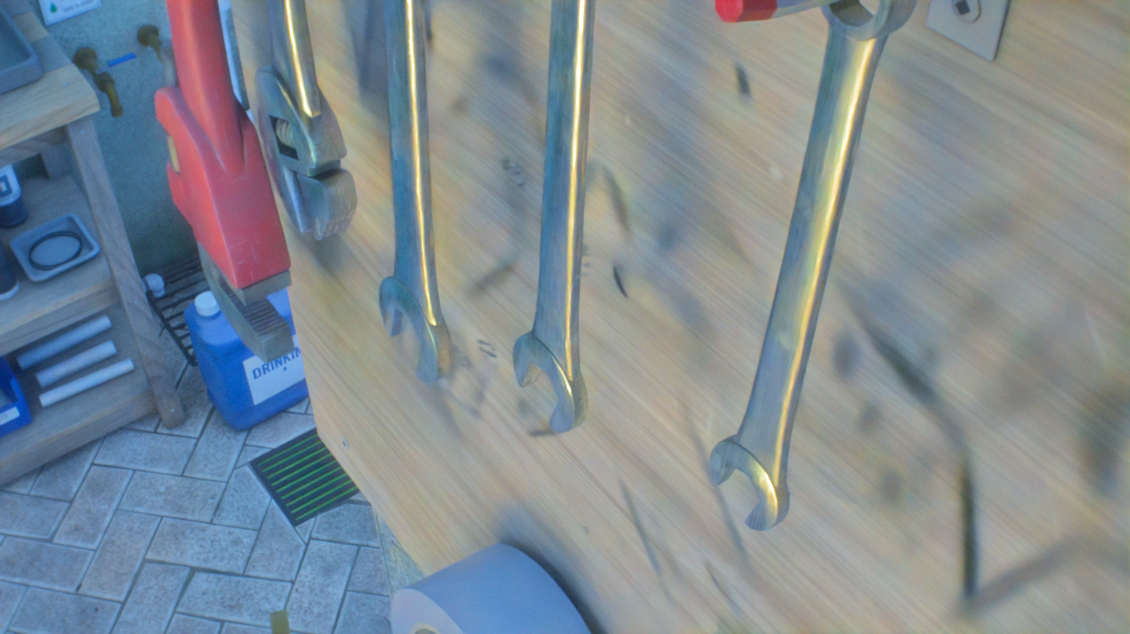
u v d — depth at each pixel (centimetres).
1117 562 22.6
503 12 34.0
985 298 22.9
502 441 49.0
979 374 24.0
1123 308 20.1
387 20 31.6
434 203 44.3
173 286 264.6
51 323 204.9
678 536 39.1
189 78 47.9
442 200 43.6
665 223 31.7
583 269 36.7
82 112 178.6
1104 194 19.5
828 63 19.0
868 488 29.0
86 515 216.4
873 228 24.9
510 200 38.9
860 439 28.5
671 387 35.2
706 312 31.9
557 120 26.5
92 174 188.4
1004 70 20.2
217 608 201.8
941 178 22.6
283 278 53.5
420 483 61.9
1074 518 23.3
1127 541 22.3
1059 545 23.9
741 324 30.7
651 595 43.0
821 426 29.6
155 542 212.1
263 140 43.8
